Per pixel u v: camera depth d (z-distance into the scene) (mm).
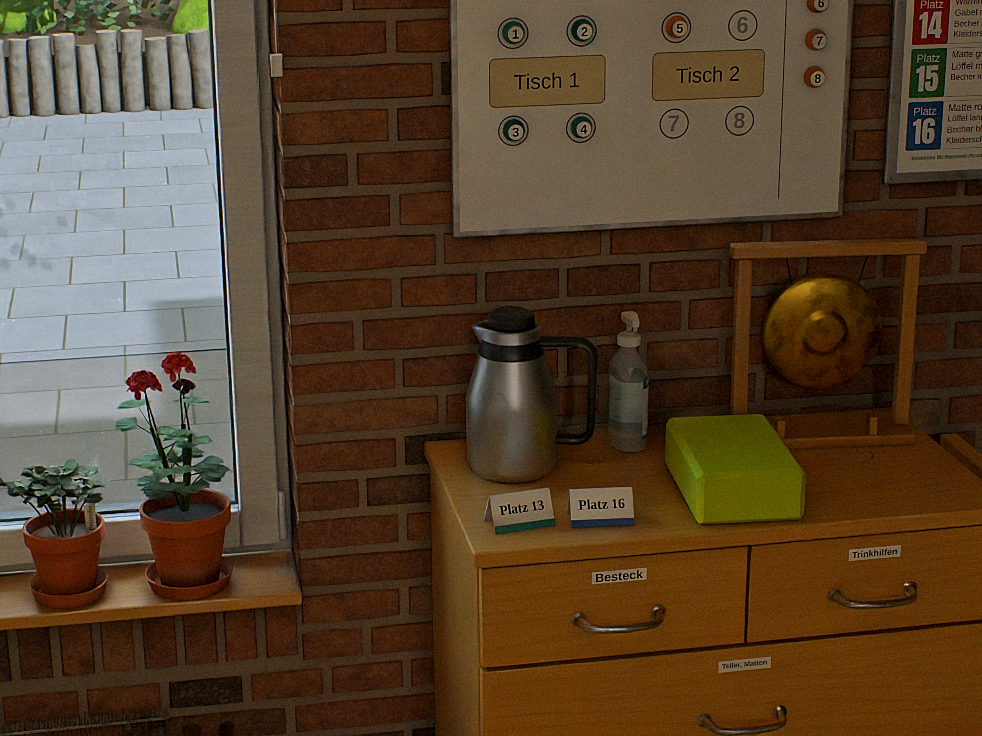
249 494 2870
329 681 2902
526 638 2467
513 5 2608
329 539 2824
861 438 2753
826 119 2748
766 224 2800
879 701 2603
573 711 2515
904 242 2702
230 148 2698
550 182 2699
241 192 2721
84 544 2708
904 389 2776
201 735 2767
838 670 2574
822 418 2826
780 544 2495
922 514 2516
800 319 2739
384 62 2615
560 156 2689
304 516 2807
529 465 2623
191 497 2836
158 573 2792
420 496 2829
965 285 2891
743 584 2503
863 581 2537
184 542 2728
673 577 2480
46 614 2722
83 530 2767
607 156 2703
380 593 2867
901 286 2736
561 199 2710
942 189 2833
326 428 2766
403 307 2733
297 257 2676
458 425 2808
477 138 2658
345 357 2741
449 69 2632
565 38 2637
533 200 2703
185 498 2769
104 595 2779
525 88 2648
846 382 2905
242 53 2658
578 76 2657
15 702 2810
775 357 2755
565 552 2430
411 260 2709
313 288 2696
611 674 2508
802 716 2587
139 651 2825
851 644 2565
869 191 2811
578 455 2735
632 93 2680
